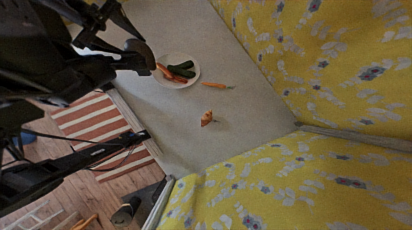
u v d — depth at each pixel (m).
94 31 0.229
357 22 0.232
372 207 0.205
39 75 0.106
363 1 0.211
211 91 0.602
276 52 0.444
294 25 0.333
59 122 1.425
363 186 0.242
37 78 0.106
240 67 0.603
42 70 0.106
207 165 0.598
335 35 0.272
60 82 0.122
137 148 1.425
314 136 0.484
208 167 0.595
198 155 0.598
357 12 0.225
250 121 0.600
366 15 0.218
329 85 0.354
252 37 0.502
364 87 0.286
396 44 0.210
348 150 0.346
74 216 1.370
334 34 0.272
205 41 0.605
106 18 0.235
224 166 0.541
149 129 0.600
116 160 1.423
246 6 0.430
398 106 0.257
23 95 0.100
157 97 0.602
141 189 1.421
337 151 0.359
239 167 0.485
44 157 1.430
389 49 0.220
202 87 0.602
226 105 0.601
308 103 0.467
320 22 0.280
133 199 1.374
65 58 0.152
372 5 0.206
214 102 0.601
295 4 0.300
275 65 0.490
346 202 0.227
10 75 0.088
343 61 0.289
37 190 0.191
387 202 0.204
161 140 0.599
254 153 0.546
